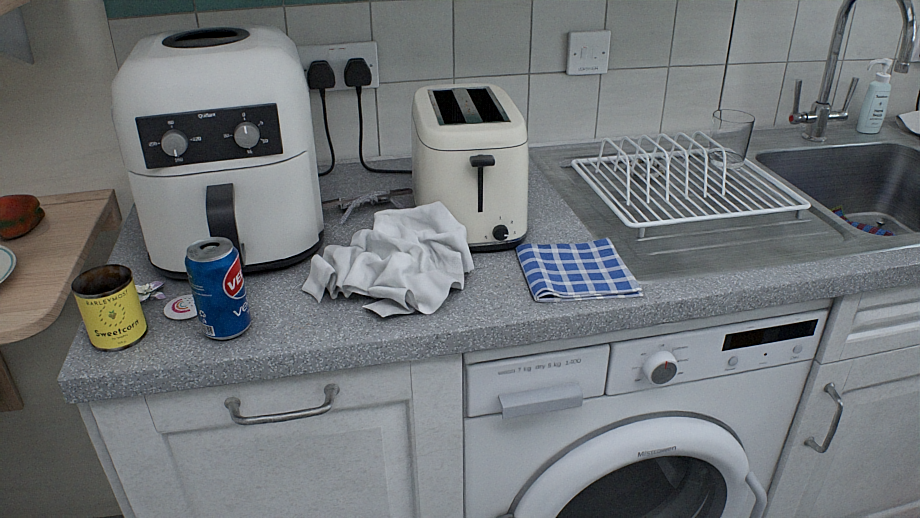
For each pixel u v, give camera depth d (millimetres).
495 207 998
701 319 997
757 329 1031
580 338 960
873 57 1502
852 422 1202
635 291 933
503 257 1027
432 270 944
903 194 1477
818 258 1019
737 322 1025
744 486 1162
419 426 956
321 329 870
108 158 1244
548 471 1070
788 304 1026
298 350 833
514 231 1021
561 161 1351
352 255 961
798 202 1203
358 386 897
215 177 884
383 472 988
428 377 915
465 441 1013
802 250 1041
